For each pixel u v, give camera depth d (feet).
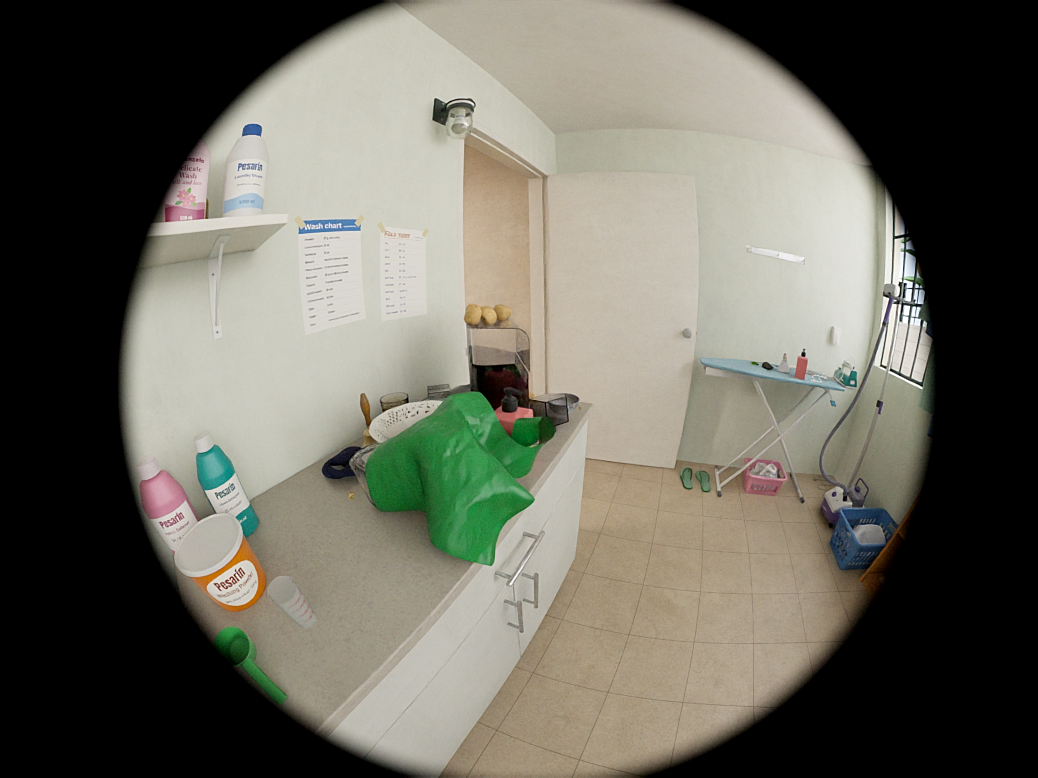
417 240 3.099
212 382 1.331
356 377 2.675
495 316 2.717
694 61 2.250
